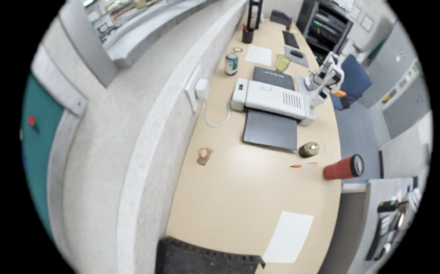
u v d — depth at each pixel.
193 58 0.263
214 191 0.385
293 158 0.429
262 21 0.971
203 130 0.472
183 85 0.229
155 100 0.216
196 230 0.327
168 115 0.202
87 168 0.084
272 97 0.443
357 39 0.808
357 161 0.251
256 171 0.412
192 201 0.369
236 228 0.333
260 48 0.716
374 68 0.811
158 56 0.182
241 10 0.619
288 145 0.414
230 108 0.512
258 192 0.383
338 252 0.200
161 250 0.250
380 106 1.640
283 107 0.426
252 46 0.723
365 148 1.176
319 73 0.440
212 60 0.363
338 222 0.313
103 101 0.102
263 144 0.448
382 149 1.029
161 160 0.202
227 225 0.338
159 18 0.144
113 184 0.130
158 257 0.224
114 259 0.075
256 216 0.350
